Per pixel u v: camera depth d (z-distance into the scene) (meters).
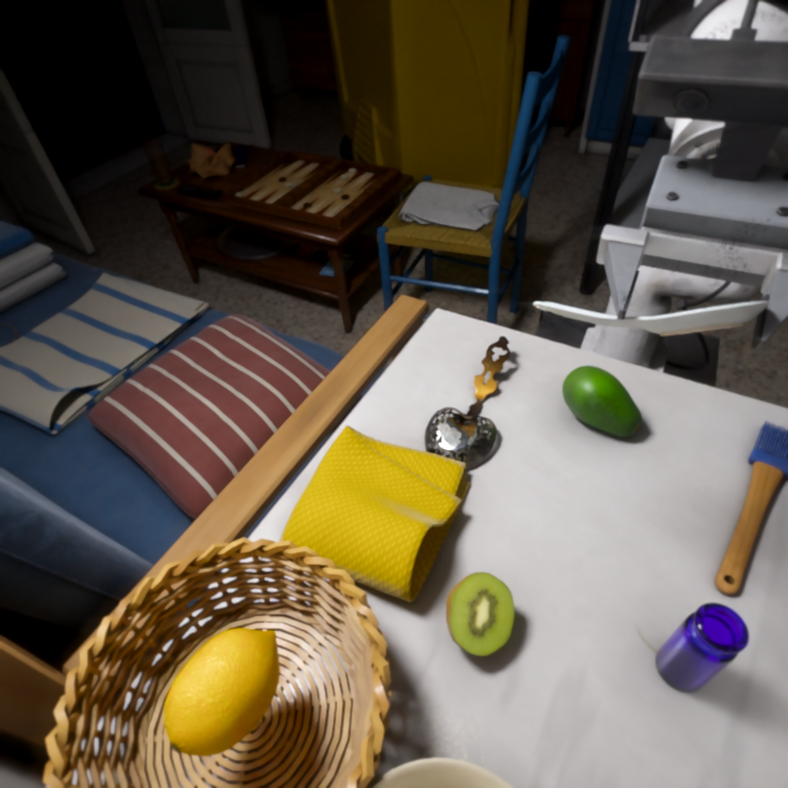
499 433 0.569
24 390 1.157
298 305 2.110
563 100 2.970
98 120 3.827
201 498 0.908
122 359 1.247
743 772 0.355
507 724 0.382
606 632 0.422
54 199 2.296
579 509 0.500
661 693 0.390
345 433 0.525
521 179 1.412
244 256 2.081
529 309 2.007
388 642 0.426
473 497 0.515
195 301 1.410
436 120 2.205
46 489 1.028
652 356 0.813
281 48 3.856
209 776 0.365
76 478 1.041
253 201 1.761
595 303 2.009
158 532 0.949
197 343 1.134
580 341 0.961
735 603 0.431
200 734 0.301
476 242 1.504
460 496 0.512
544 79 1.228
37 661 0.545
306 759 0.370
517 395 0.606
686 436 0.552
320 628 0.430
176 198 1.889
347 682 0.407
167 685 0.407
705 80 0.269
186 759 0.373
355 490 0.485
